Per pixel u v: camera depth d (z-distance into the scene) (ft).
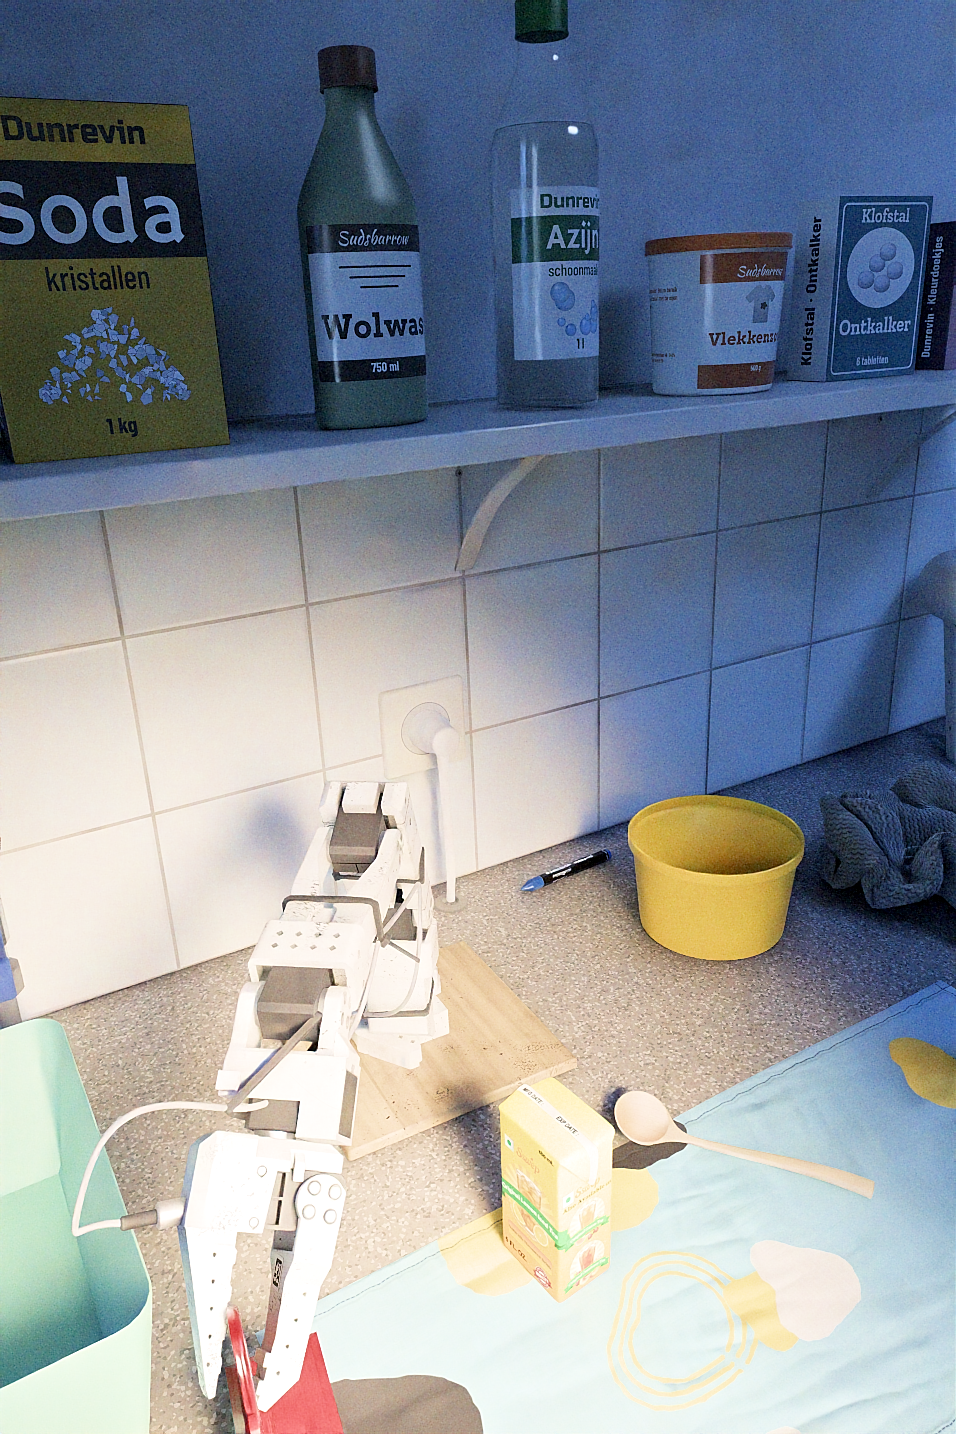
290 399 2.668
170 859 2.855
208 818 2.877
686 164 3.057
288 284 2.583
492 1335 1.877
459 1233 2.086
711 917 2.840
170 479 1.964
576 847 3.552
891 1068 2.476
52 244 1.939
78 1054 2.653
